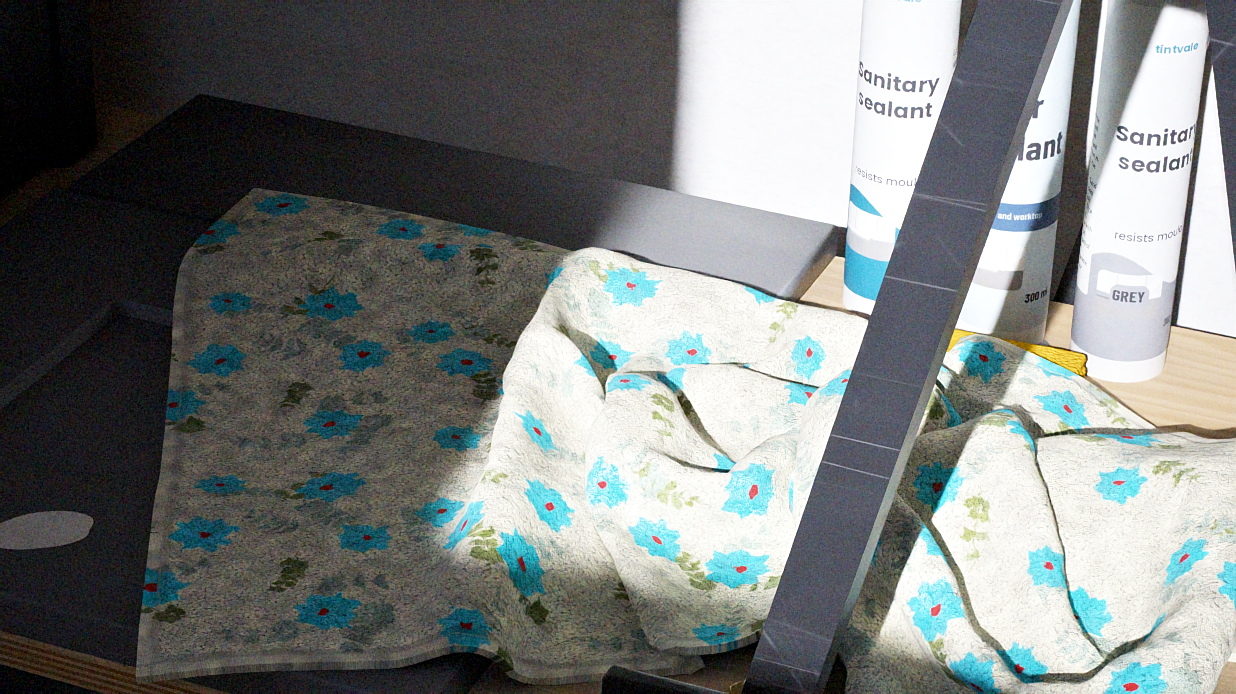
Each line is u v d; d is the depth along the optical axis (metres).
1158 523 1.278
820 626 1.066
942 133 0.962
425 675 1.224
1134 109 1.432
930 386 1.024
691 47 1.748
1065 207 1.697
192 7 1.877
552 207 1.616
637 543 1.322
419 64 1.828
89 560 1.294
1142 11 1.409
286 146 1.677
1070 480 1.306
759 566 1.328
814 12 1.706
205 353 1.465
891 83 1.488
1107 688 1.187
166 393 1.440
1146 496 1.288
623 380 1.374
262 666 1.223
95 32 1.916
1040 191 1.485
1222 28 0.909
